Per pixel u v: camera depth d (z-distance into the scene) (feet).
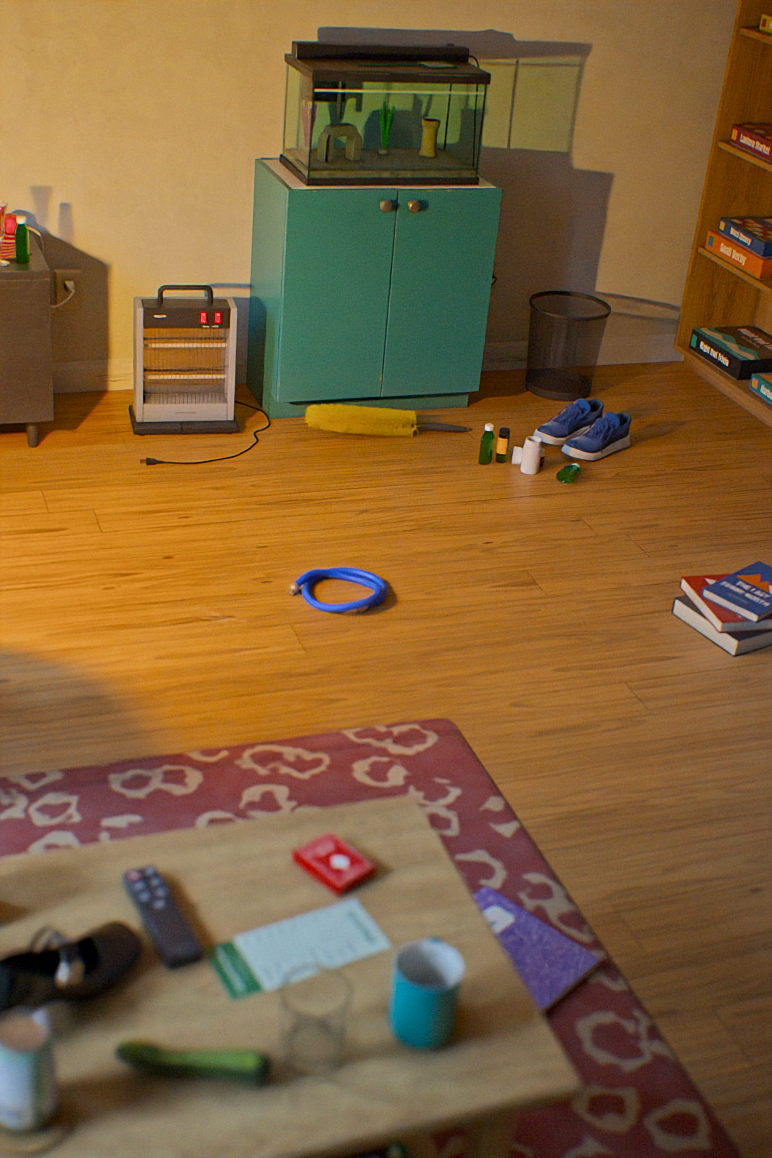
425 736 9.759
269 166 13.647
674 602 11.504
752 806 9.411
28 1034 4.889
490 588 11.648
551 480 13.554
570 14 14.332
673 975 8.001
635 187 15.501
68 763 9.198
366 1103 5.269
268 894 6.194
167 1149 5.024
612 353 16.364
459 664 10.614
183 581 11.331
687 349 16.316
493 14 14.070
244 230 14.268
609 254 15.788
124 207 13.761
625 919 8.366
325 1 13.472
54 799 8.852
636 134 15.205
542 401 15.267
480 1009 5.719
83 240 13.780
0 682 9.917
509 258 15.401
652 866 8.799
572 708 10.233
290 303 13.487
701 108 15.315
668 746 9.924
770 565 12.416
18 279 12.268
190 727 9.648
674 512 13.174
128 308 14.251
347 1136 5.137
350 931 6.034
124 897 6.103
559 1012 7.668
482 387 15.472
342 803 9.054
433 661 10.619
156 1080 5.280
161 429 13.634
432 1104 5.291
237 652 10.502
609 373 16.169
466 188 13.572
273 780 9.198
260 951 5.889
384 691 10.220
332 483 13.099
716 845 9.028
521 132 14.758
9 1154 4.943
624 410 15.241
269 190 13.501
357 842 6.542
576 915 8.349
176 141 13.628
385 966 5.880
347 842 6.536
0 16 12.600
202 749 9.446
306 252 13.298
